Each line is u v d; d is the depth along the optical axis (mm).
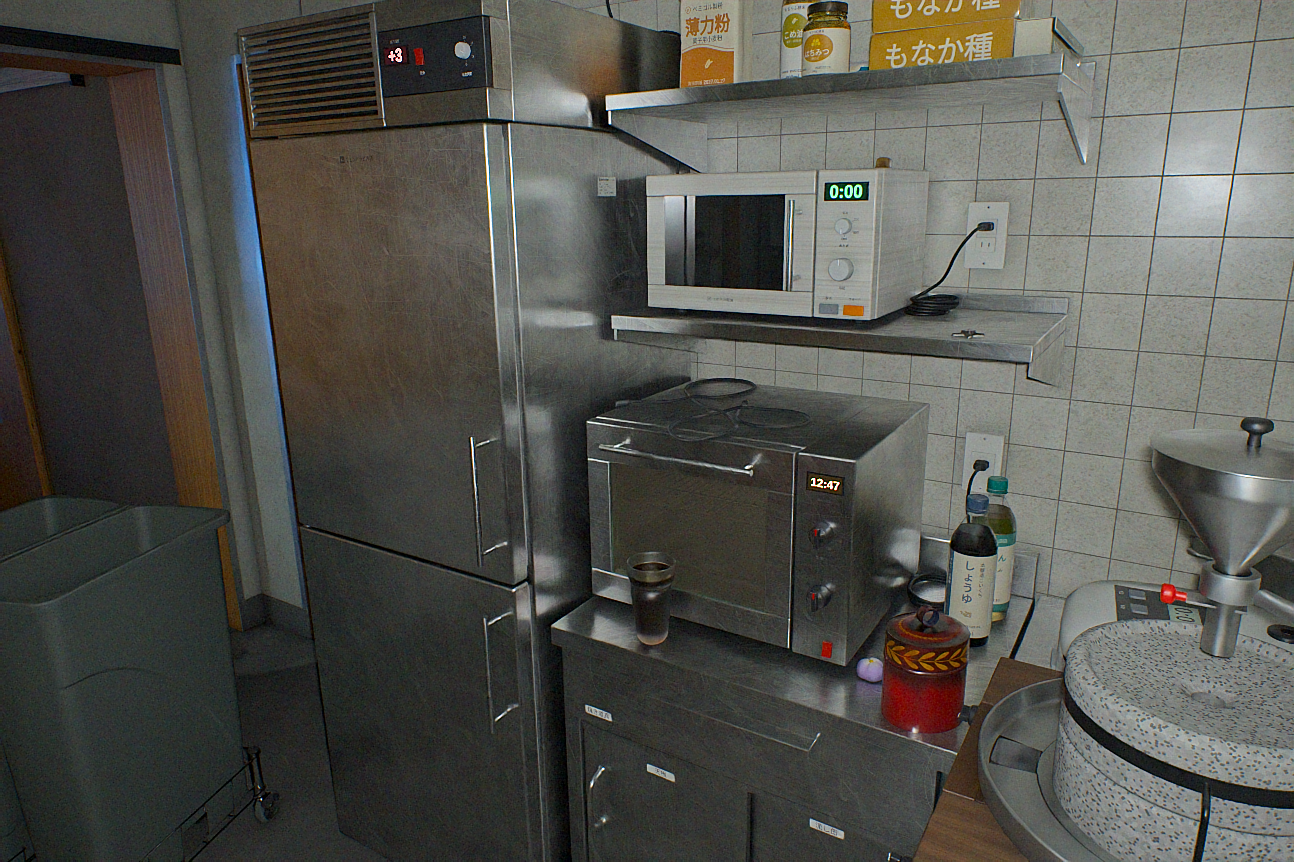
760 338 1491
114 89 2877
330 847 2158
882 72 1282
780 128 1774
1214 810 695
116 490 3755
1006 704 954
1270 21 1320
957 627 1278
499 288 1407
